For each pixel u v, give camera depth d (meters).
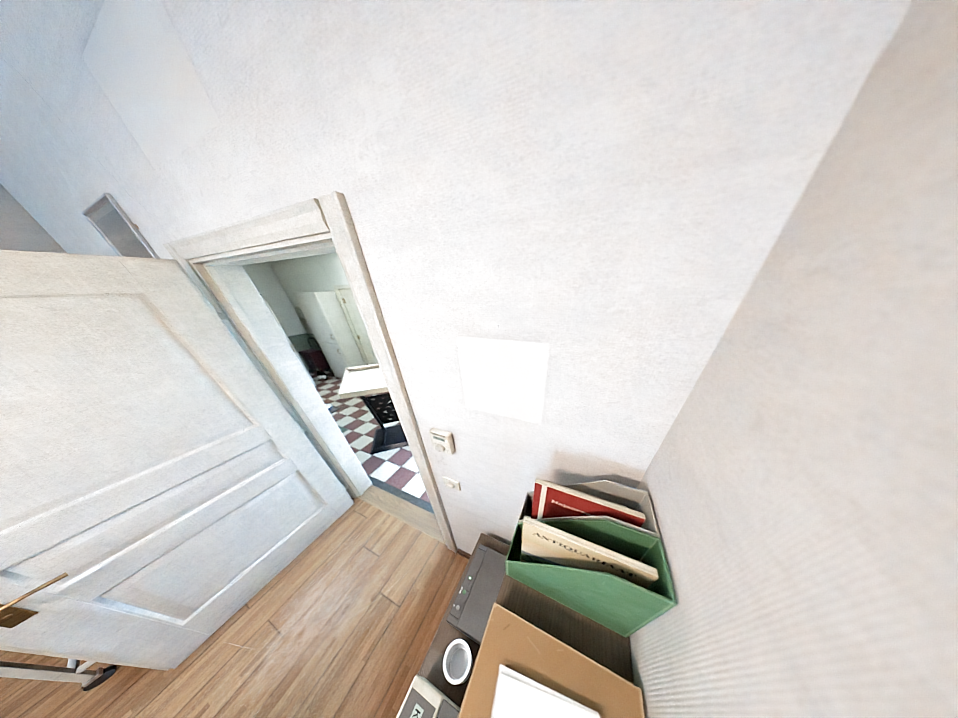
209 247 0.720
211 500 1.011
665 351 0.356
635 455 0.483
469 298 0.450
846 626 0.137
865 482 0.141
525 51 0.256
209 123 0.487
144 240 0.913
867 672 0.125
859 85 0.191
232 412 1.020
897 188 0.154
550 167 0.298
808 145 0.215
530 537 0.423
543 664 0.355
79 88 0.601
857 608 0.134
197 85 0.451
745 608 0.203
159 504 0.875
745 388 0.255
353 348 3.836
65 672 0.881
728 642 0.214
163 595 0.927
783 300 0.227
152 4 0.403
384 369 0.675
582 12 0.227
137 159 0.660
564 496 0.463
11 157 1.050
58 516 0.697
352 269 0.520
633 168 0.269
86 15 0.472
